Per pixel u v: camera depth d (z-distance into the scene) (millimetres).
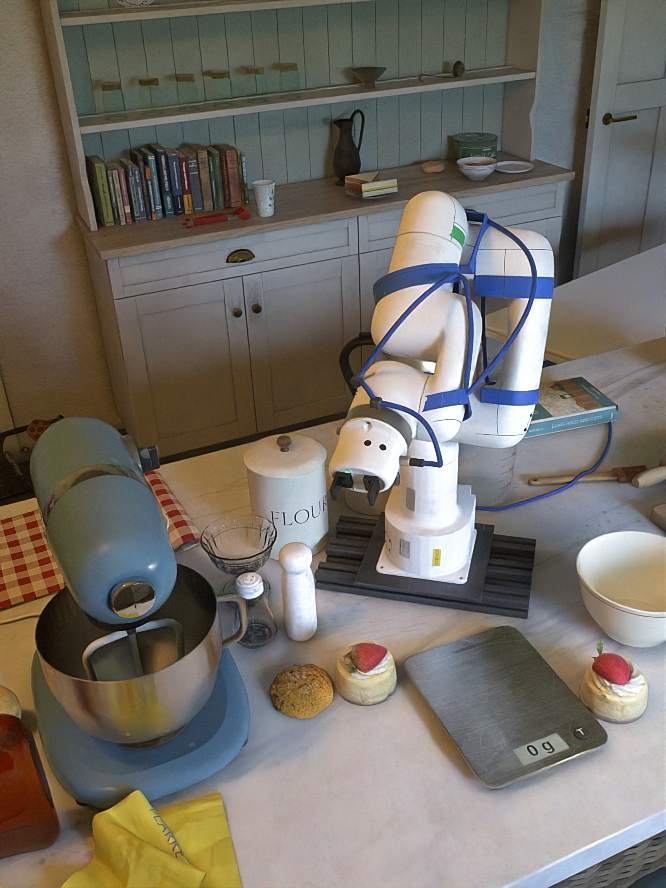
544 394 1709
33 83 2905
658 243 4121
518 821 944
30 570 1347
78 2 2836
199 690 953
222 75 2967
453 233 1010
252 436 3440
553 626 1200
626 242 4042
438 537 1203
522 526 1400
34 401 3406
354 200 3161
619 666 1045
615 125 3716
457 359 961
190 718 974
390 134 3487
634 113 3732
